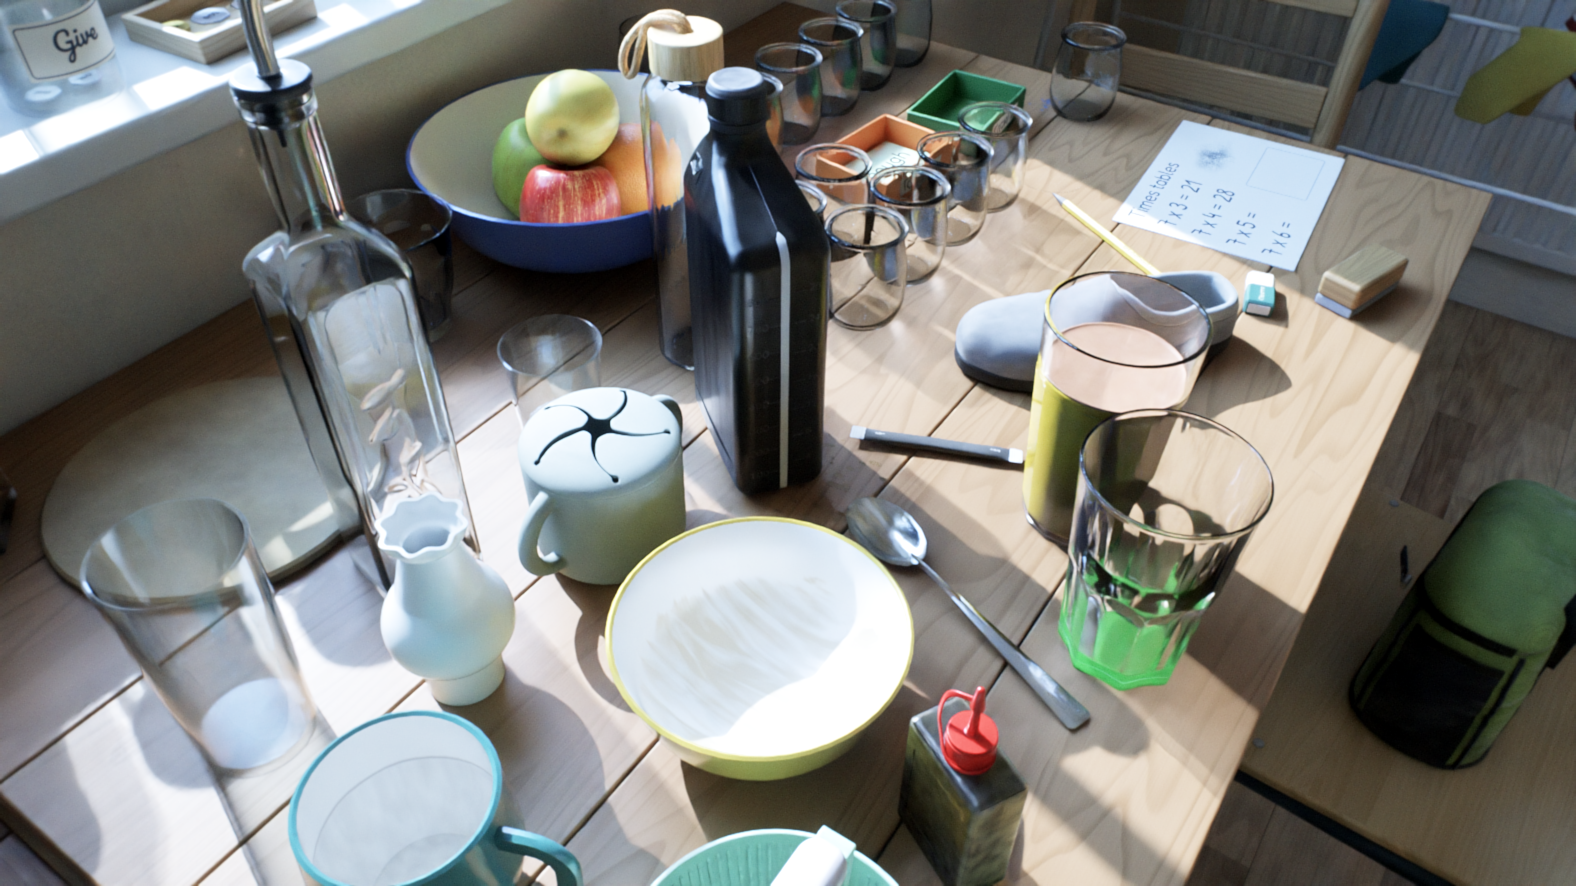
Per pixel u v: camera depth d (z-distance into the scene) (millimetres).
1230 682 615
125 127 714
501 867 473
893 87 1146
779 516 703
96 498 697
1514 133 1911
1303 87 1469
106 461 721
